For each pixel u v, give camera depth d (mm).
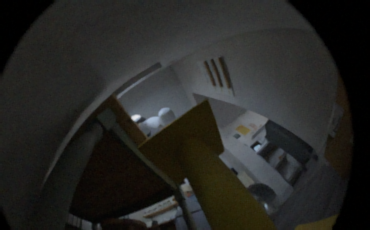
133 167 576
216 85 952
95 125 241
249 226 126
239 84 658
